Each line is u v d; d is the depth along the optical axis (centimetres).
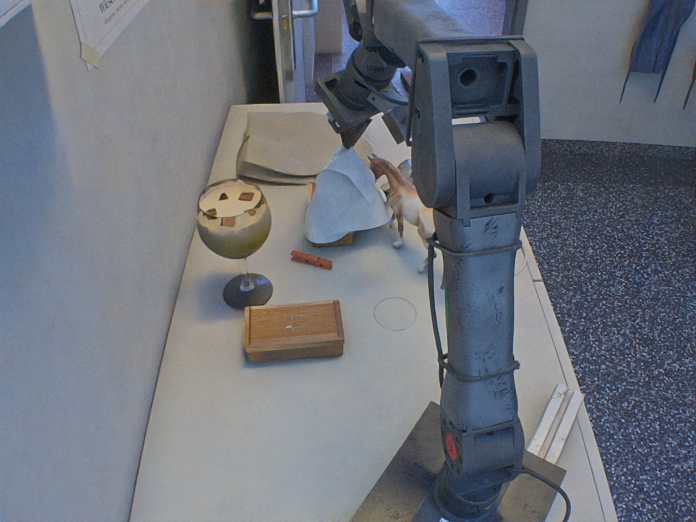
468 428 45.4
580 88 241.6
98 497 51.4
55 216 45.8
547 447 62.0
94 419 52.4
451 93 40.2
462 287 42.1
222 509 60.1
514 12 216.6
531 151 38.7
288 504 60.8
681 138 260.7
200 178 100.0
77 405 48.8
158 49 73.4
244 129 119.2
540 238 224.1
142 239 69.1
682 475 146.8
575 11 213.6
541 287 85.8
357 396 71.4
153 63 71.6
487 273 41.7
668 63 223.8
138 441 64.5
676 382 171.5
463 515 52.7
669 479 146.3
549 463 59.2
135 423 64.0
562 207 239.2
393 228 95.3
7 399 36.9
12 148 38.2
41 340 42.8
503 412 45.7
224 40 119.2
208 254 90.6
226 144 114.8
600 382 173.0
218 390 71.9
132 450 62.2
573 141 263.7
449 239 41.3
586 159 268.2
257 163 100.8
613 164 265.8
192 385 72.3
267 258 89.9
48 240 44.5
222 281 86.2
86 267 52.3
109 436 55.8
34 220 42.1
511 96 40.9
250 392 71.7
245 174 104.5
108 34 55.4
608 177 257.2
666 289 203.0
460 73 39.1
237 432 67.4
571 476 62.5
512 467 49.4
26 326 40.5
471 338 43.2
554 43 225.3
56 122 45.3
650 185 253.7
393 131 65.3
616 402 167.1
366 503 56.4
